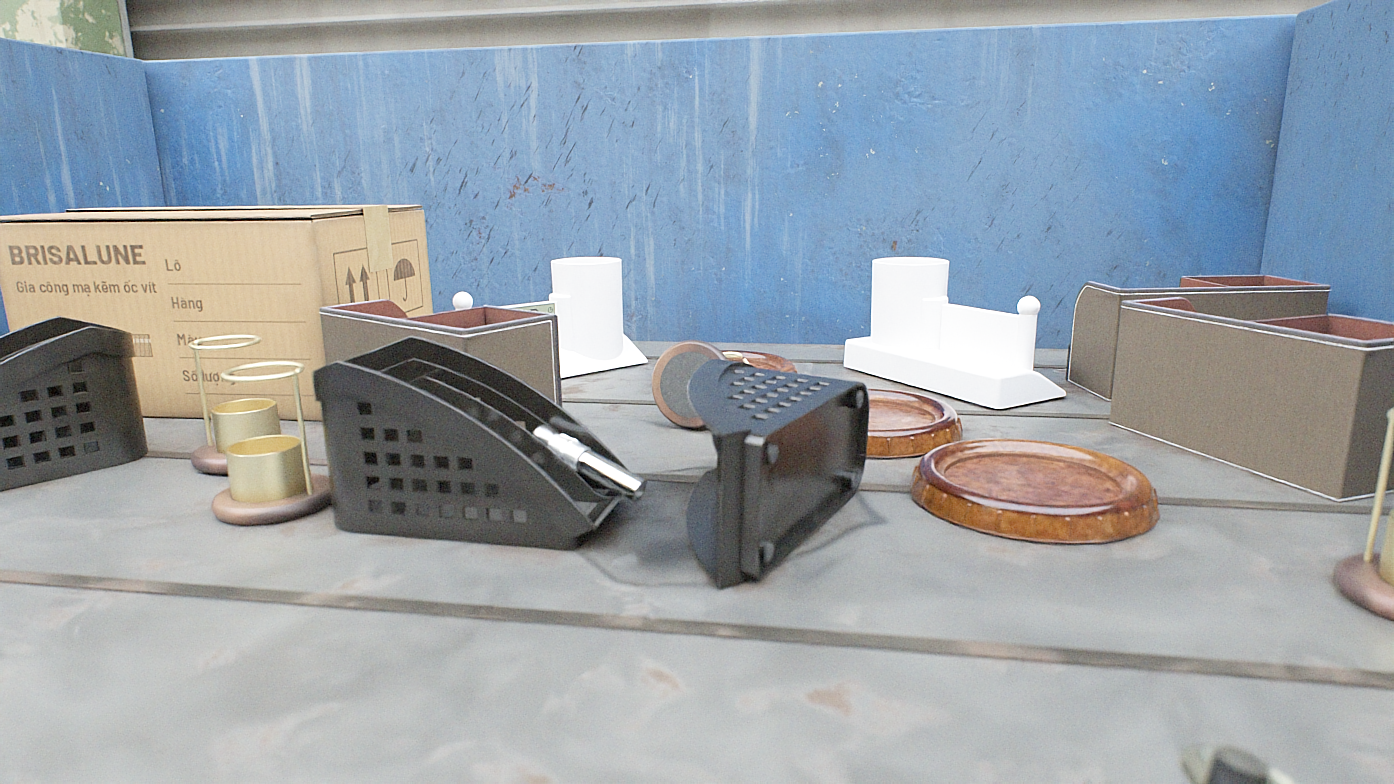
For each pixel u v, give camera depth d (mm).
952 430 666
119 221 760
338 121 1114
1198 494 562
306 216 715
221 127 1143
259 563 480
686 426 713
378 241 826
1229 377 608
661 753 318
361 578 460
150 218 732
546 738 327
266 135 1135
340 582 456
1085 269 1004
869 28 1645
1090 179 980
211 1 1849
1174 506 543
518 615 416
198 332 752
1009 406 764
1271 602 422
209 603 435
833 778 303
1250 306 771
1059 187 988
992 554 479
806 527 507
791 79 1009
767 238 1057
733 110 1028
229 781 306
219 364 756
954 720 334
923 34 974
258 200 1159
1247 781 236
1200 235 975
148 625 414
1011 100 974
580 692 356
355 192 1133
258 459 534
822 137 1018
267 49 1856
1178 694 349
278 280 731
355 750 322
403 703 350
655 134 1050
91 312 760
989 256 1018
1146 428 682
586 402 809
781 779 303
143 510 560
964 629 401
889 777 303
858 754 316
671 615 417
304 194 1146
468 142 1092
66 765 316
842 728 330
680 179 1058
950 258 1026
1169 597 428
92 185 1059
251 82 1121
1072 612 415
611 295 933
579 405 802
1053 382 864
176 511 557
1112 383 783
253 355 750
